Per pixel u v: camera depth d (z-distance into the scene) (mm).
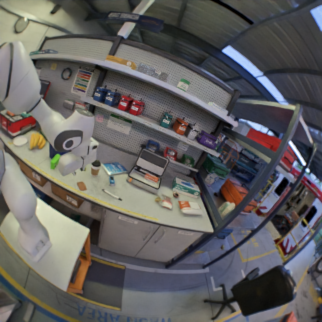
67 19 948
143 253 928
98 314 271
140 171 991
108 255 973
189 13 1315
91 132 413
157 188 856
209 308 584
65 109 1049
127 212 637
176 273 1046
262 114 939
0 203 422
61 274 214
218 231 755
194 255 1228
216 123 1184
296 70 981
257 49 1426
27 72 97
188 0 918
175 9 1293
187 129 1097
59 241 345
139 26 798
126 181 868
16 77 73
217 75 3851
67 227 430
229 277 1069
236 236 1945
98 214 888
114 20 730
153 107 1109
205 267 1161
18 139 545
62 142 300
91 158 542
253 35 1115
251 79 2329
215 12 1020
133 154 1359
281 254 1510
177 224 706
